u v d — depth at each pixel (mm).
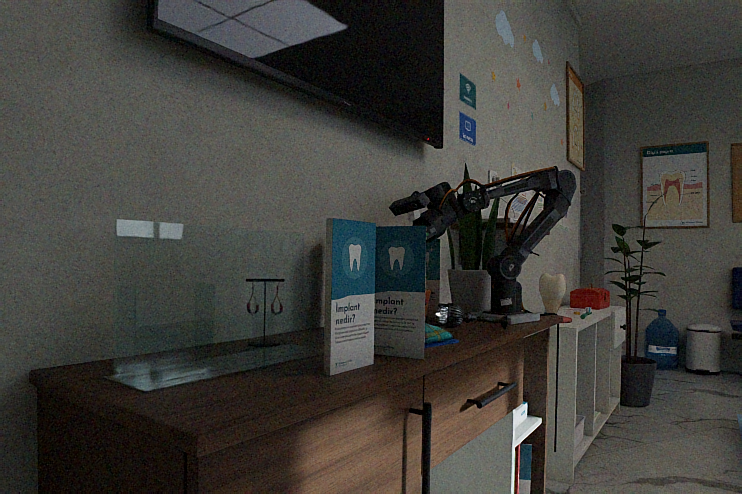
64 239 689
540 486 1427
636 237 4353
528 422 1384
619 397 2863
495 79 2051
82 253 710
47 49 666
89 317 718
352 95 1141
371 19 1203
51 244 675
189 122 858
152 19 732
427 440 722
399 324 796
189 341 860
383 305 809
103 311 736
